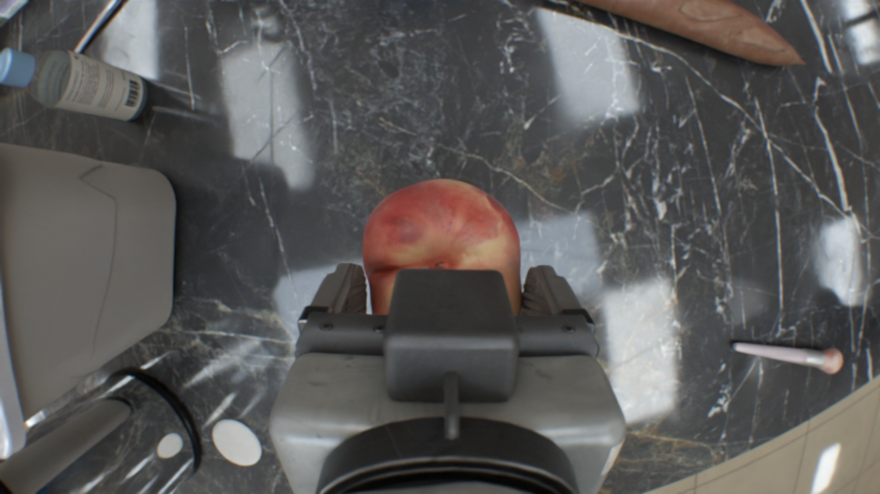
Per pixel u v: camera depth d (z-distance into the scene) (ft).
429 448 0.256
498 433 0.272
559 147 1.030
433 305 0.339
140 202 0.894
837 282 1.030
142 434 0.962
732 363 1.082
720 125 0.997
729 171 1.012
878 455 3.840
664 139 1.012
